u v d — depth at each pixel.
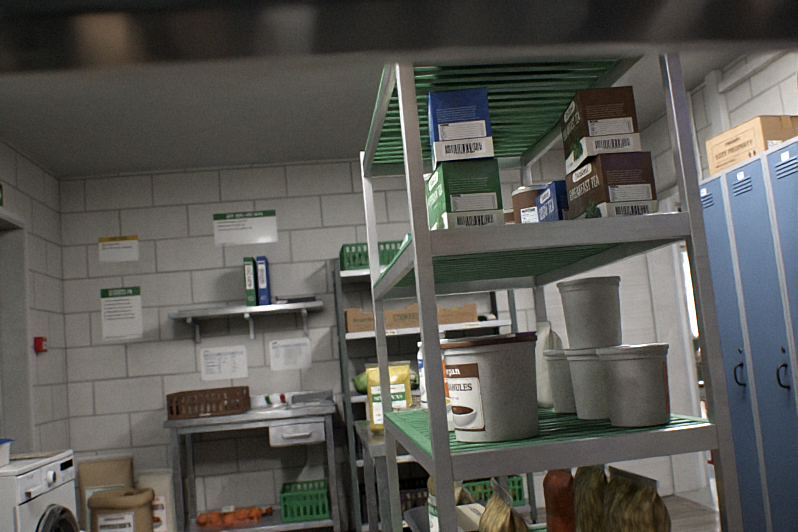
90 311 4.780
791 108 3.374
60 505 2.796
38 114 3.681
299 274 4.952
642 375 1.399
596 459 1.302
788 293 2.797
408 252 1.425
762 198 2.918
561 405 1.773
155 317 4.817
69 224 4.834
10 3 0.381
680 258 5.244
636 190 1.453
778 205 2.818
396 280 1.736
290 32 0.407
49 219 4.615
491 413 1.381
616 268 5.031
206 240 4.916
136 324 4.794
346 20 0.411
